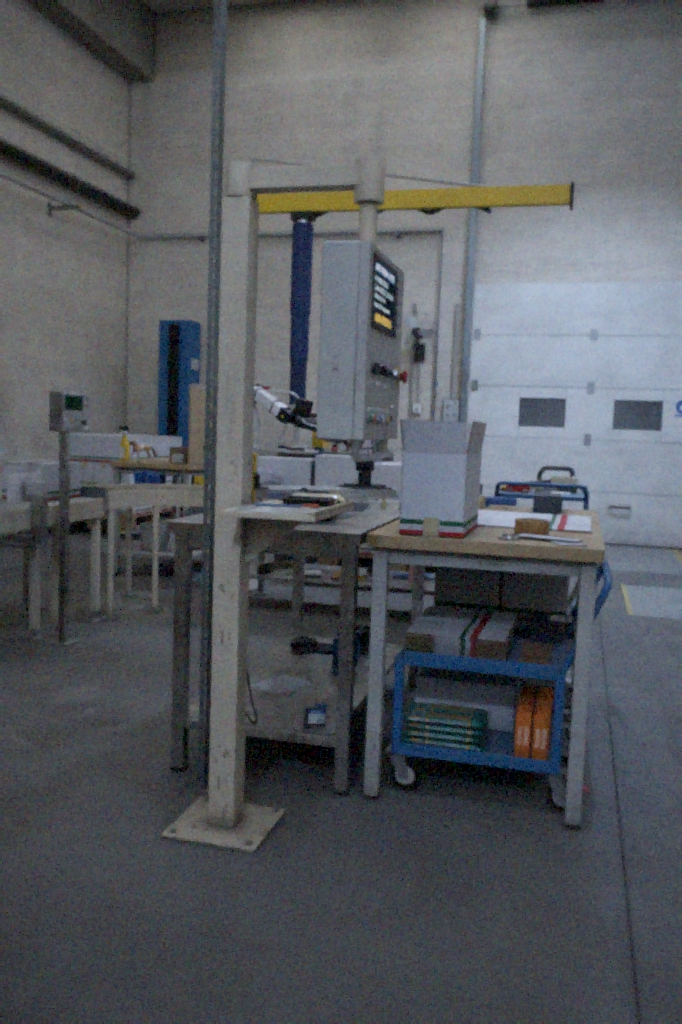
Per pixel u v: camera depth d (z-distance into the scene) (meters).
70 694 3.849
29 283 9.252
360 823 2.694
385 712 3.757
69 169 9.826
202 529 2.913
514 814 2.796
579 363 9.786
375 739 2.849
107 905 2.190
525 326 9.902
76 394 4.579
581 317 9.739
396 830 2.656
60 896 2.223
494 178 9.929
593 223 9.699
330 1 10.234
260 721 3.036
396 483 5.369
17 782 2.905
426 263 10.205
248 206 2.427
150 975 1.920
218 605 2.552
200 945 2.036
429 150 10.088
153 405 11.247
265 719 3.058
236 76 10.600
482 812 2.803
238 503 2.509
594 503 9.872
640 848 2.595
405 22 10.036
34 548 4.705
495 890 2.328
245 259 2.442
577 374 9.801
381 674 2.825
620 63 9.491
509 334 9.955
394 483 5.372
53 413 4.483
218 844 2.506
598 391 9.759
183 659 3.002
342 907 2.219
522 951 2.058
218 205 2.721
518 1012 1.840
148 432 11.297
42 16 9.190
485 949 2.061
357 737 3.442
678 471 9.615
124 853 2.455
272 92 10.503
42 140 9.318
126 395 11.333
